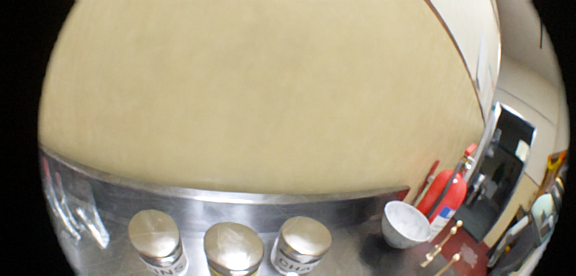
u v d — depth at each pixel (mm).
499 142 3516
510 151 2985
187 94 165
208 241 149
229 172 226
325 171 294
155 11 103
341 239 307
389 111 297
